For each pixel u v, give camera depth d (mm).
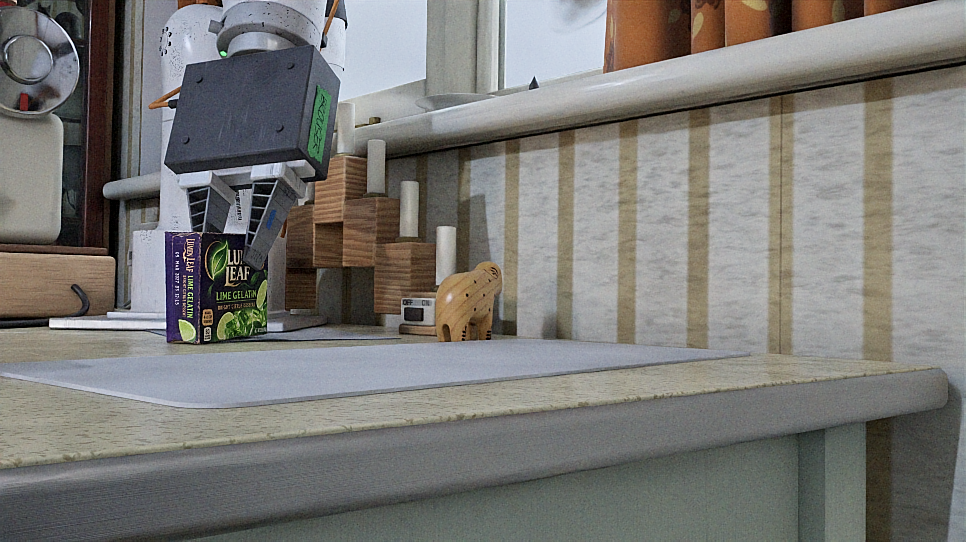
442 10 1130
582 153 739
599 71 924
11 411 265
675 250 667
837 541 477
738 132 630
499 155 814
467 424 274
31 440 217
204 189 650
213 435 228
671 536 409
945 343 523
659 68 628
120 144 1519
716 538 432
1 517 188
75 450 205
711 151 646
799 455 482
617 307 706
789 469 476
